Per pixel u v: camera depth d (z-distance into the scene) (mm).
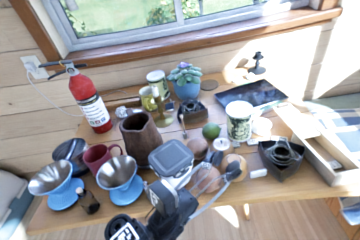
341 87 1298
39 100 1264
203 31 1106
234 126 748
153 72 1061
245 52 1132
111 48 1137
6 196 1489
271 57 1157
